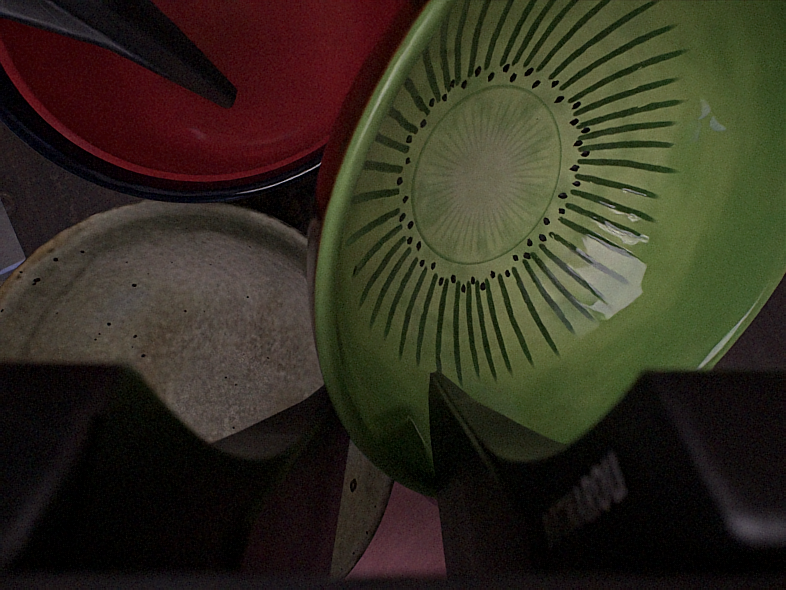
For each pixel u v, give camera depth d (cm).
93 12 9.7
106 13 8.7
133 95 23.1
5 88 17.5
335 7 24.0
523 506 5.5
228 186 17.3
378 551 24.5
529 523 5.2
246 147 23.7
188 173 19.4
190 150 23.0
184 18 23.9
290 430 8.1
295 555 7.3
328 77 24.0
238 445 7.1
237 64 24.0
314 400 10.2
